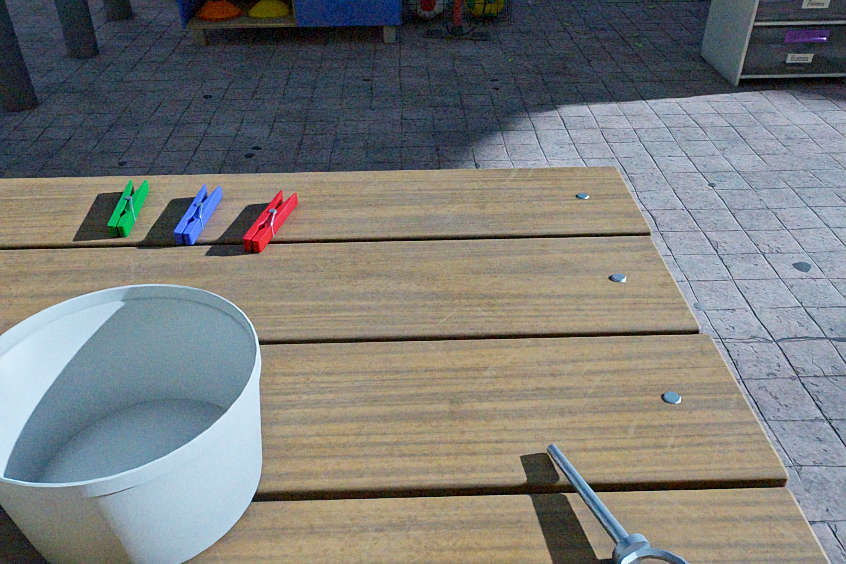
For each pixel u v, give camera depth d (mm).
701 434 355
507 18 3311
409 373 393
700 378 388
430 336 422
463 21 3261
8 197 563
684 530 311
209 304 340
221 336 344
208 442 268
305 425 362
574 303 444
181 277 471
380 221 527
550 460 342
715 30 2714
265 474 337
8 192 569
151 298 346
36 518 264
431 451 348
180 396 374
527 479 333
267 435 357
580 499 324
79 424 355
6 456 310
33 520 266
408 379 389
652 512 318
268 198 557
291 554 303
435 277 468
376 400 376
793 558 299
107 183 580
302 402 376
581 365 397
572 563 298
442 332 423
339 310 441
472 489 333
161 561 291
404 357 404
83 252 497
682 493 327
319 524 315
